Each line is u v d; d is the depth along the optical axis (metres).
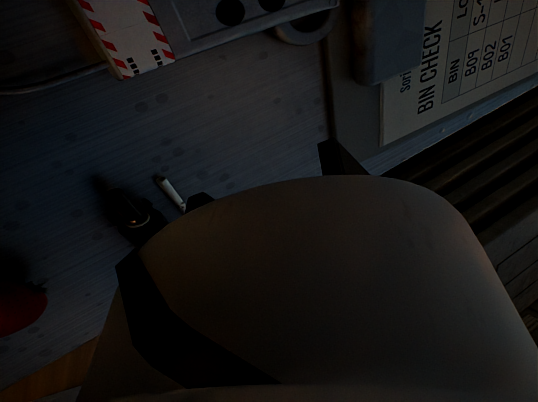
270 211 0.078
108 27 0.146
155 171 0.201
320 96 0.232
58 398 0.403
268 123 0.222
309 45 0.209
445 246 0.070
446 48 0.259
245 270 0.069
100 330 0.239
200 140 0.205
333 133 0.251
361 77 0.222
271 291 0.064
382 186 0.081
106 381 0.067
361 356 0.052
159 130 0.190
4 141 0.158
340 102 0.237
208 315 0.065
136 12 0.147
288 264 0.067
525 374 0.053
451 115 0.305
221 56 0.187
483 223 1.602
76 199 0.187
